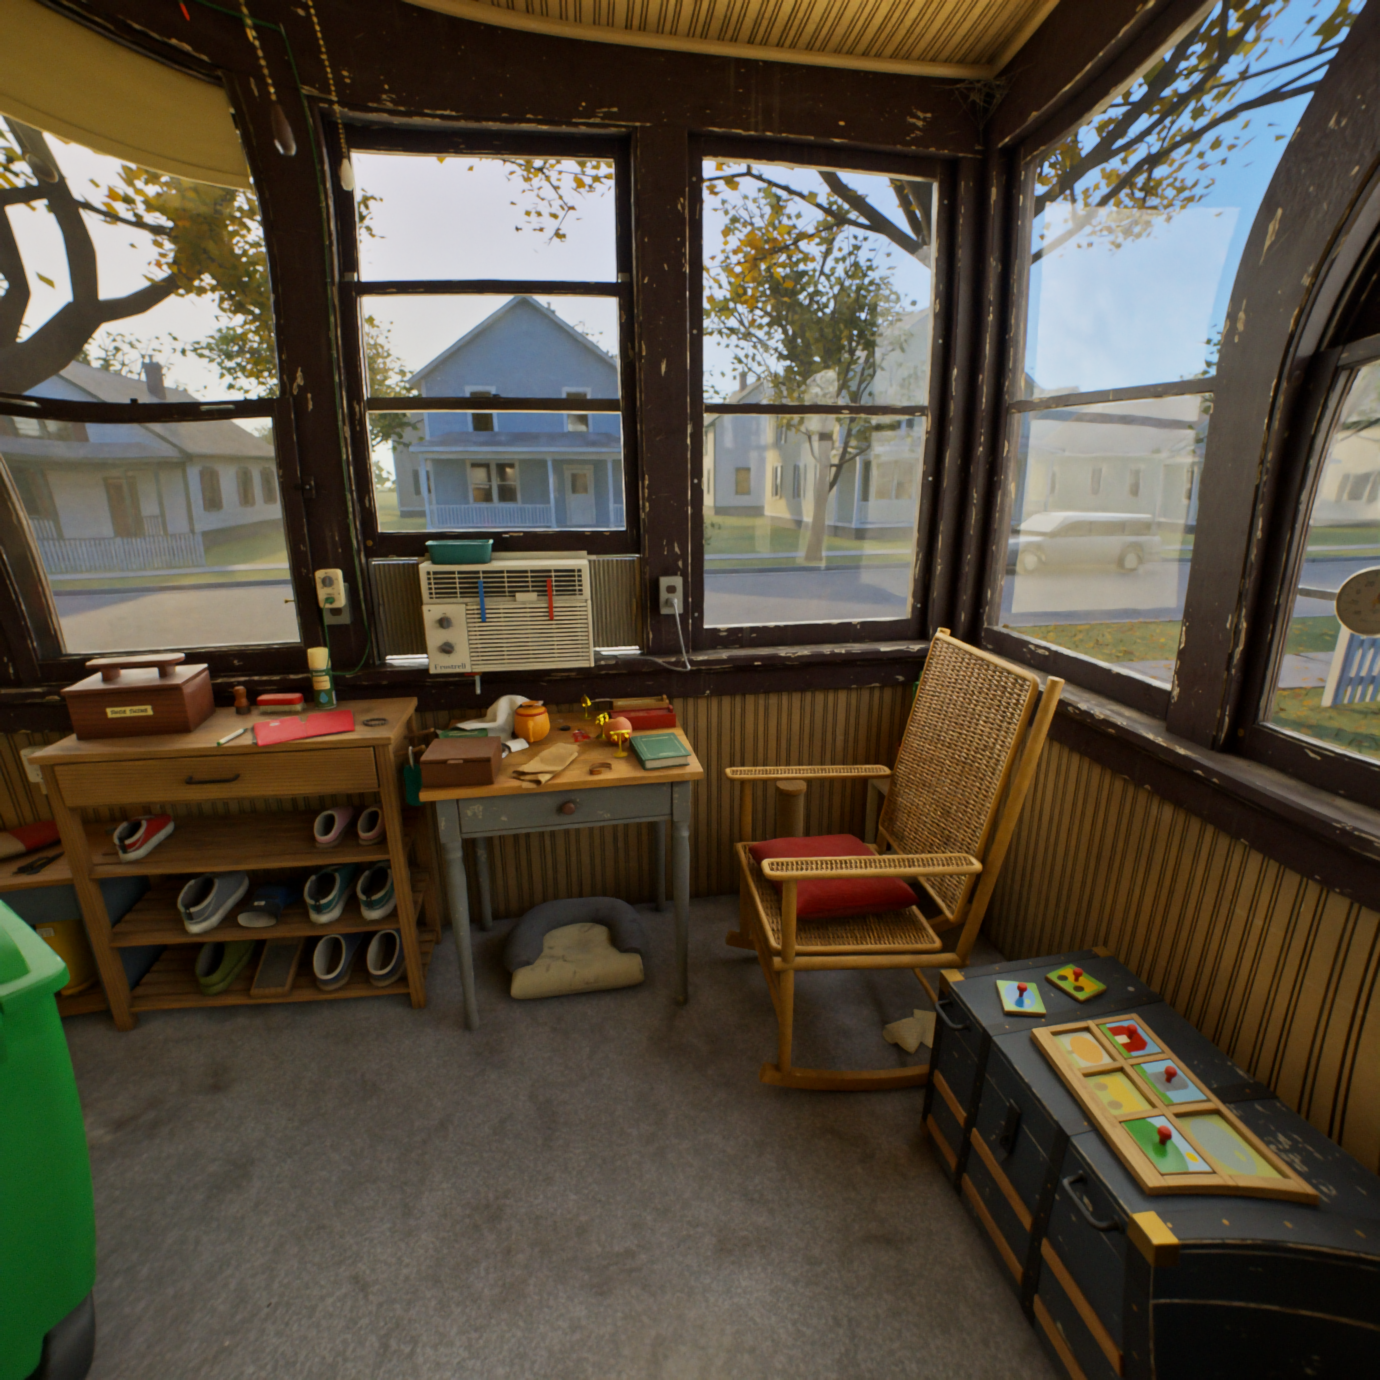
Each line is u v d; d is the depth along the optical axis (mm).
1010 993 1464
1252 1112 1168
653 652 2375
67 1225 1175
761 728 2523
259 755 1819
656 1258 1397
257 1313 1322
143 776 1779
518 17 1814
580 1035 2015
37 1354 1213
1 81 1763
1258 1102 1187
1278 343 1292
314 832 1996
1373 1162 1276
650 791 1915
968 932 1714
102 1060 1881
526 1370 1213
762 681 2453
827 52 1953
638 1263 1386
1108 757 1797
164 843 2009
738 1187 1560
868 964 1703
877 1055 1936
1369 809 1220
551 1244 1423
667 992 2182
